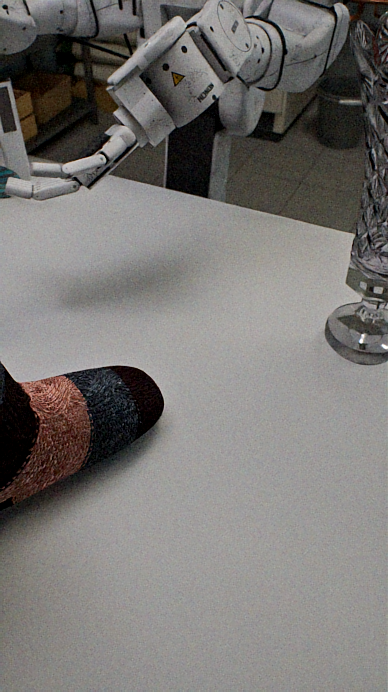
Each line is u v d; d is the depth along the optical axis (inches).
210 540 21.46
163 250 34.81
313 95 122.28
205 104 26.65
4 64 91.04
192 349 28.70
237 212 37.80
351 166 105.18
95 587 20.25
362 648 18.74
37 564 20.87
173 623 19.36
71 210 38.18
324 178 102.10
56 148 111.56
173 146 45.99
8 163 39.53
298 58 33.84
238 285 32.32
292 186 100.20
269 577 20.44
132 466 23.82
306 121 119.28
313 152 109.29
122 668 18.39
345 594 19.99
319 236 35.72
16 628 19.29
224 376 27.38
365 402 26.15
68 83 111.46
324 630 19.15
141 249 34.91
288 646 18.81
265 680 18.10
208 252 34.62
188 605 19.77
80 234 36.14
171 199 39.06
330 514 22.17
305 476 23.40
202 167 45.88
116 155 25.15
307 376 27.33
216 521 22.01
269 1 35.44
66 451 21.46
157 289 32.13
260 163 106.35
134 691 17.92
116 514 22.26
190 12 39.69
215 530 21.75
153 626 19.29
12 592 20.15
